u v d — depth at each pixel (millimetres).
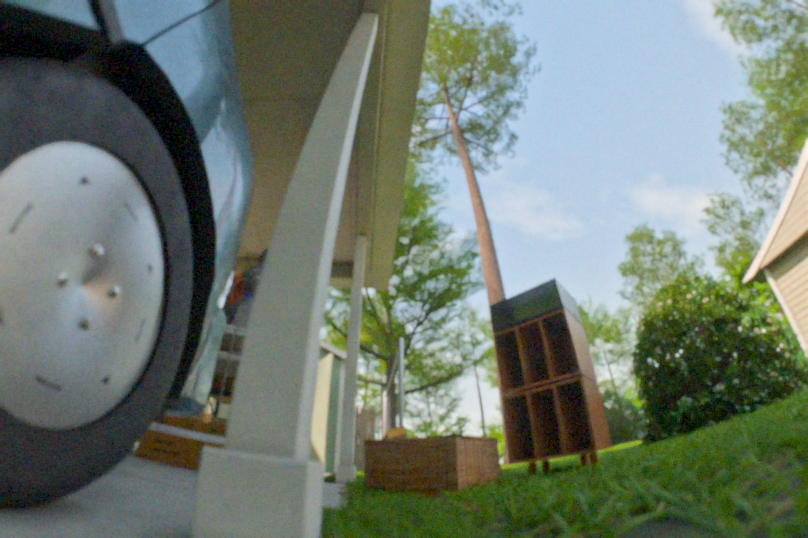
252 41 1872
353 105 837
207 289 667
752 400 1532
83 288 322
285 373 406
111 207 352
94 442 290
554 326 1781
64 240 270
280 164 2840
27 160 203
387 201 3279
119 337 379
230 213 725
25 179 205
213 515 273
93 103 270
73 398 276
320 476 405
